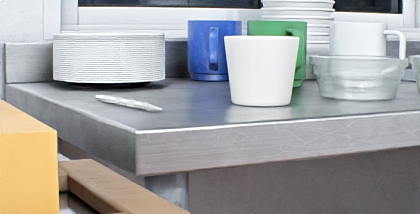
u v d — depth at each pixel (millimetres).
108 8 1094
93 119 658
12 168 301
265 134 625
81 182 413
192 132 591
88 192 399
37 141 304
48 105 794
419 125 715
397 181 1389
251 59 715
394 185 1386
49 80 1021
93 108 705
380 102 775
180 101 773
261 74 717
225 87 945
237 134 612
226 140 607
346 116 668
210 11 1178
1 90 1005
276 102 727
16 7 1003
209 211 1189
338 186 1317
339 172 1314
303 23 934
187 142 590
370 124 682
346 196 1329
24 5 1008
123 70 899
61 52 915
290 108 714
